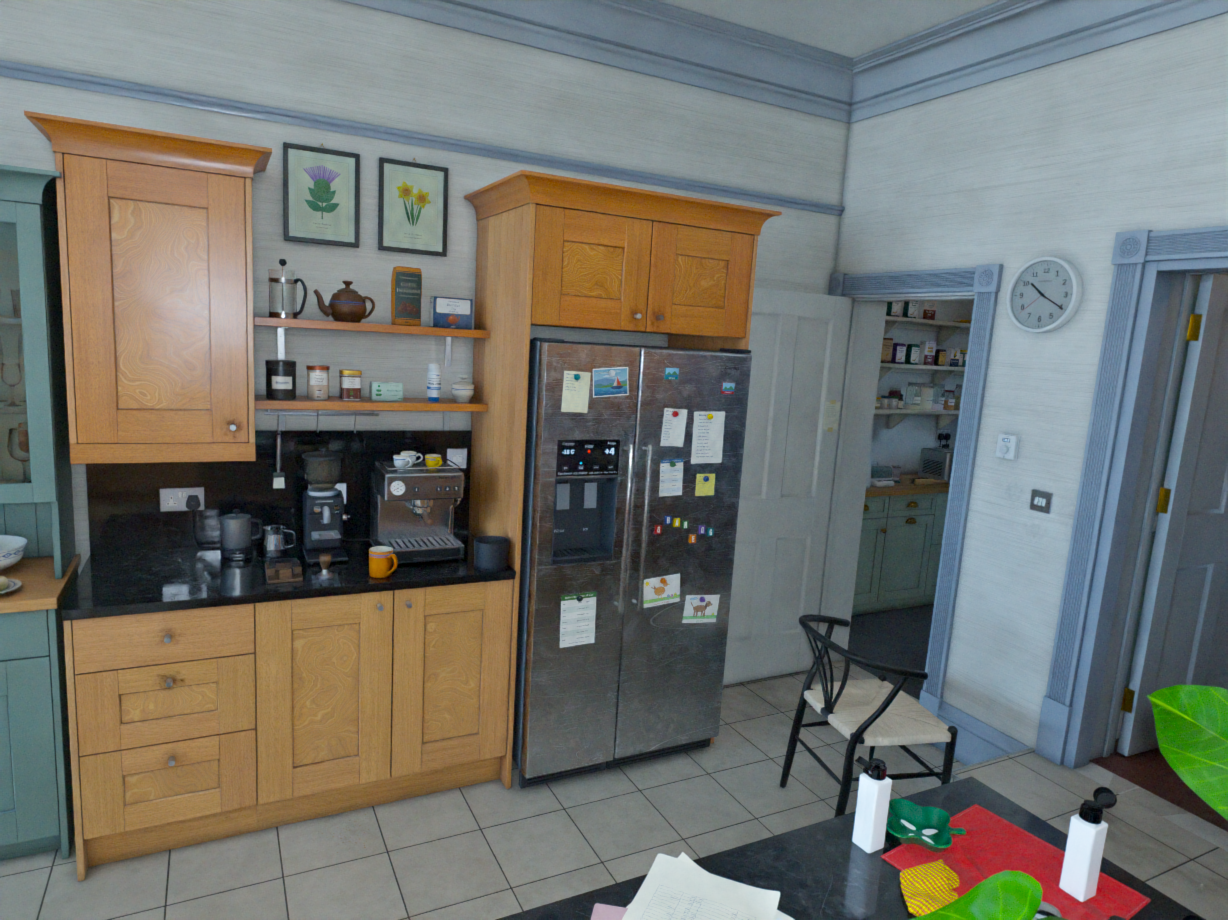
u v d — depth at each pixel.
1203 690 0.740
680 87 3.623
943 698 3.642
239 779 2.640
